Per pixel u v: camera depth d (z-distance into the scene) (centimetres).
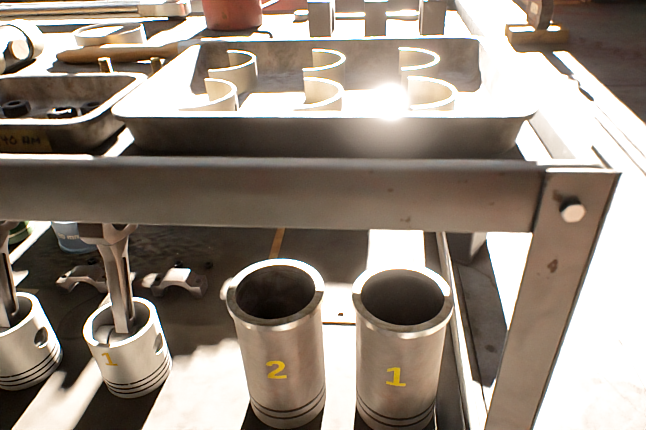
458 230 26.5
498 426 35.2
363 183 25.4
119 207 28.0
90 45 52.7
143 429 53.5
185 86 39.0
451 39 41.3
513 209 25.4
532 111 26.6
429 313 50.2
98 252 81.8
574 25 403.6
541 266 26.8
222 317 67.6
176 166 26.2
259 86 40.6
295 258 78.2
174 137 29.8
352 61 43.0
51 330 61.1
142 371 55.5
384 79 40.8
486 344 121.6
